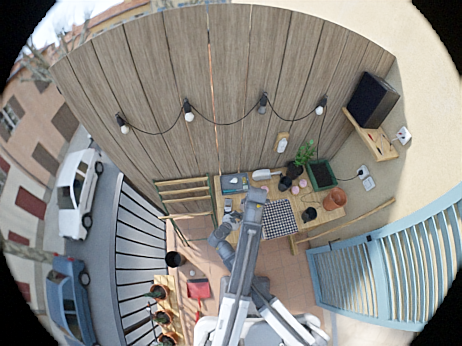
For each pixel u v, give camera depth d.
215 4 0.294
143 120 0.625
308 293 1.344
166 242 1.556
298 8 0.973
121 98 0.499
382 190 0.691
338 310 0.864
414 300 0.241
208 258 1.580
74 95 0.390
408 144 0.474
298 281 1.432
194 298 1.333
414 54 0.259
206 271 1.503
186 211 1.730
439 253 0.203
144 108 0.574
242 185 1.102
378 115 0.537
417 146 0.417
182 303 1.289
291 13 0.328
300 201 1.048
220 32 0.380
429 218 0.311
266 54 0.466
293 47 0.440
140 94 0.513
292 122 0.794
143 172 0.963
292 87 0.600
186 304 1.287
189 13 0.306
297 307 1.266
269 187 1.102
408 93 0.396
